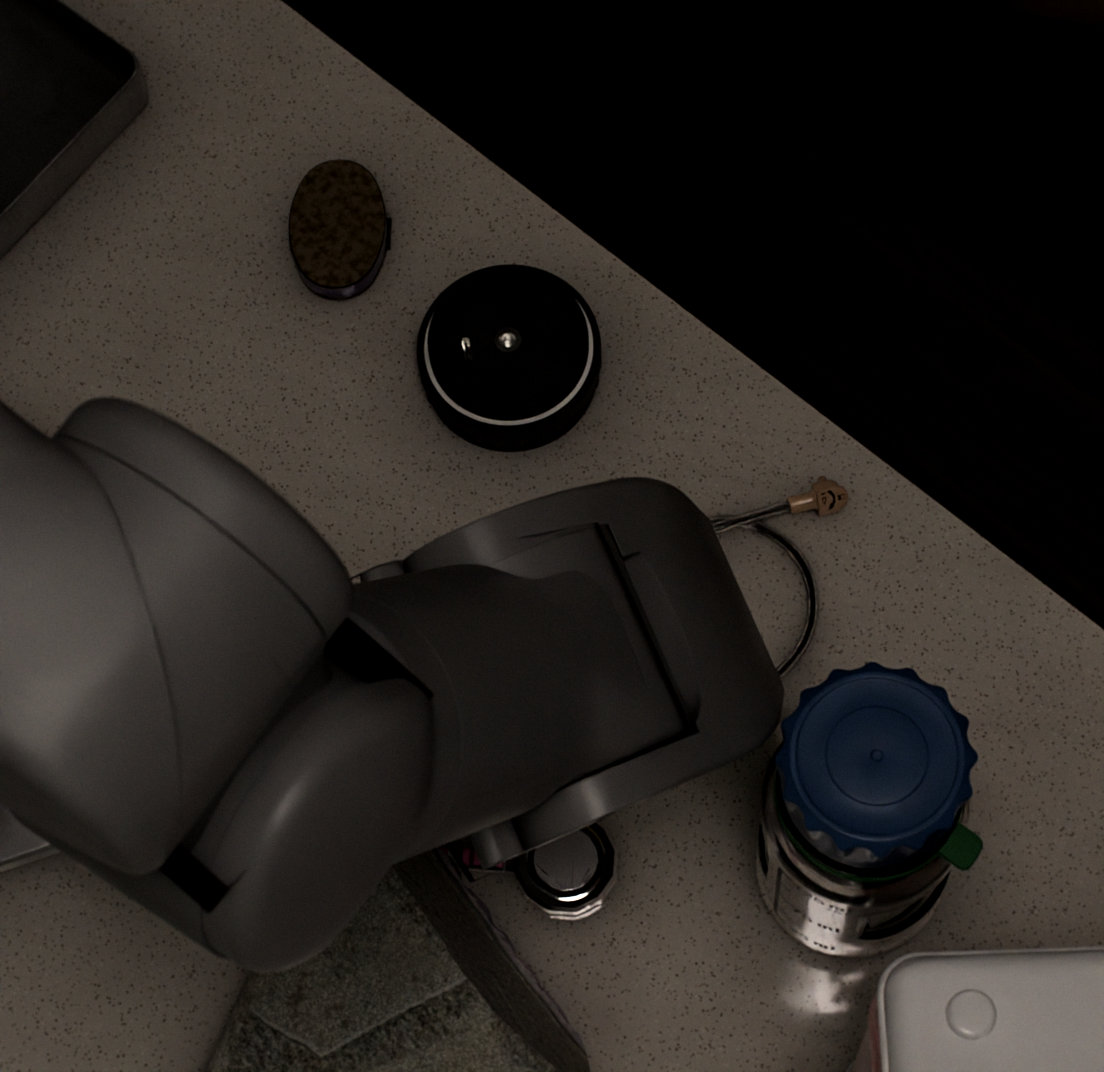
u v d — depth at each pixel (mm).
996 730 875
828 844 731
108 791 471
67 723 466
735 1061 841
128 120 954
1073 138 1952
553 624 649
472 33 1997
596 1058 843
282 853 530
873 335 1904
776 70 1978
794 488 906
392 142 955
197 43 971
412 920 789
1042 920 854
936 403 1885
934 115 1962
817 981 849
